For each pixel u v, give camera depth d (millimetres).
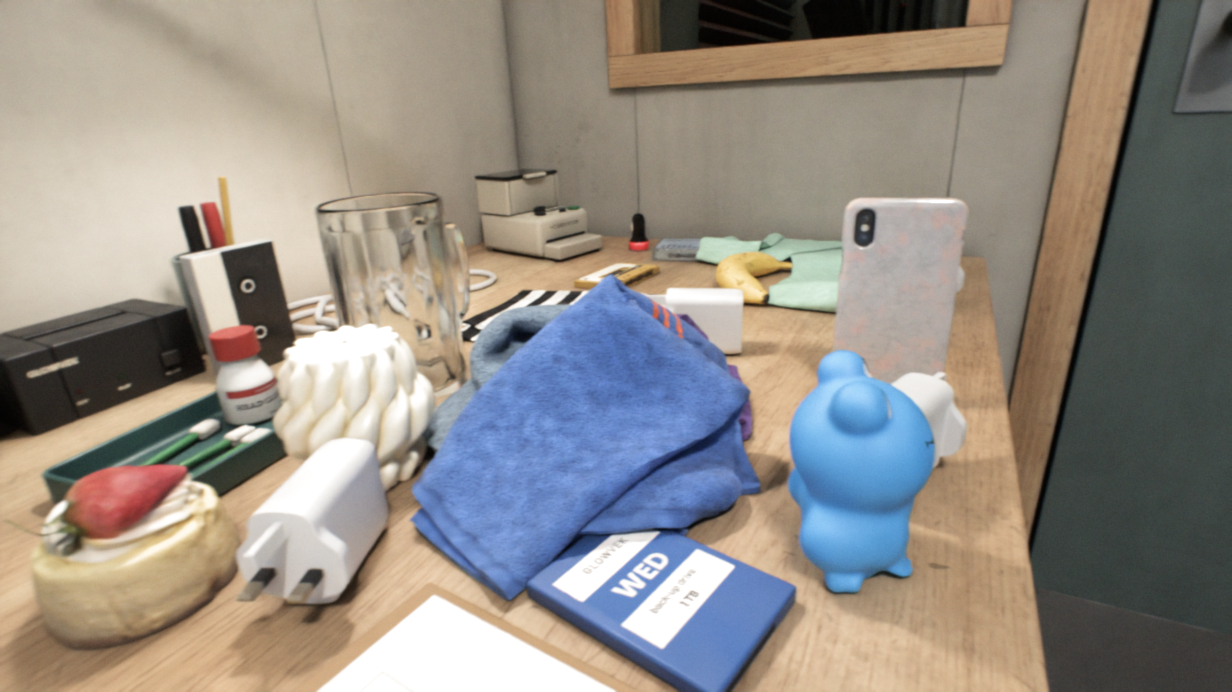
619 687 238
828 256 779
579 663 250
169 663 263
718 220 1004
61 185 554
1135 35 699
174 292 649
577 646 262
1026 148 790
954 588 282
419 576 305
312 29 750
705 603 268
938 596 278
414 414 370
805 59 858
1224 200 721
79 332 491
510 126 1108
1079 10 723
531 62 1058
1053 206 788
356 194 836
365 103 830
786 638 260
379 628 271
